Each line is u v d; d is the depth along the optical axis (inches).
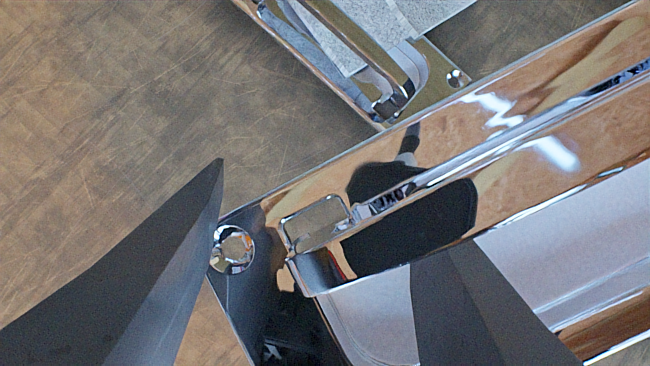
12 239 9.90
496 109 4.13
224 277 4.38
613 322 4.06
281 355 4.34
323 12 9.91
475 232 3.02
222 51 11.22
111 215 10.30
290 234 10.92
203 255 3.84
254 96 11.21
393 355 4.71
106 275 2.87
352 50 10.14
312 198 4.29
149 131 10.68
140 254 3.05
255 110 11.17
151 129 10.69
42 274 9.91
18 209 9.99
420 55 11.52
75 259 10.06
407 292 4.69
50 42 10.56
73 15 10.73
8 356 2.35
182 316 3.65
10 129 10.18
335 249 3.11
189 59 11.06
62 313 2.60
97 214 10.25
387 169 4.22
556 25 12.95
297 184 4.30
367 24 11.19
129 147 10.56
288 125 11.26
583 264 4.53
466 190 3.02
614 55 4.03
